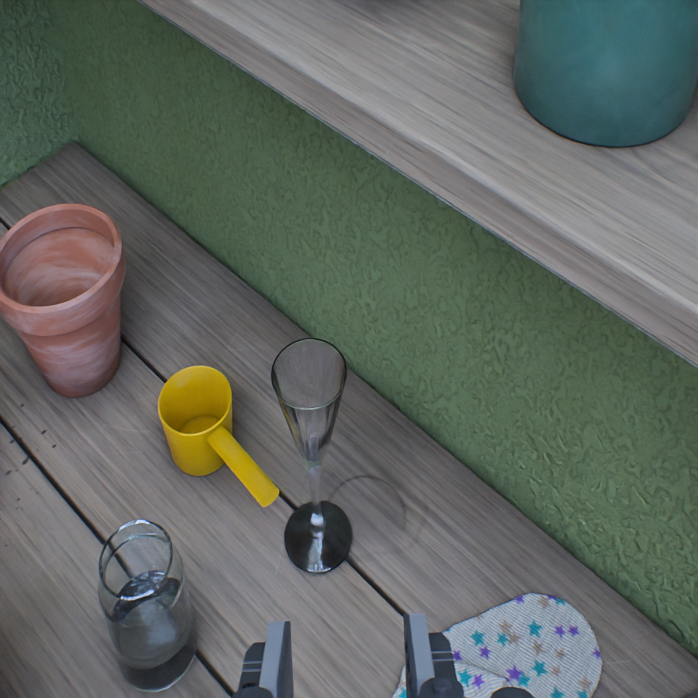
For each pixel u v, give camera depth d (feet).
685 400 2.068
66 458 2.786
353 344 2.973
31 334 2.676
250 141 2.901
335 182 2.669
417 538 2.575
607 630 2.391
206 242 3.406
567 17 1.325
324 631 2.418
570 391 2.328
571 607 2.423
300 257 2.980
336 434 2.804
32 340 2.739
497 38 1.605
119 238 2.792
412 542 2.568
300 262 2.993
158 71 3.127
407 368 2.810
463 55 1.577
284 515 2.637
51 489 2.720
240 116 2.881
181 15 1.776
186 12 1.759
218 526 2.623
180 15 1.778
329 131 2.587
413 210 2.469
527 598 2.440
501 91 1.509
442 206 2.379
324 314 3.023
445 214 2.383
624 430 2.248
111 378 2.973
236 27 1.665
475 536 2.573
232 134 2.960
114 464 2.766
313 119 2.617
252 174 2.975
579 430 2.366
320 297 2.996
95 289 2.664
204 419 2.842
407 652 0.883
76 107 3.719
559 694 2.279
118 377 2.974
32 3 3.429
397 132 1.470
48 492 2.714
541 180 1.369
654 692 2.288
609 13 1.288
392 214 2.542
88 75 3.520
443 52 1.584
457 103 1.493
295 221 2.911
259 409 2.873
